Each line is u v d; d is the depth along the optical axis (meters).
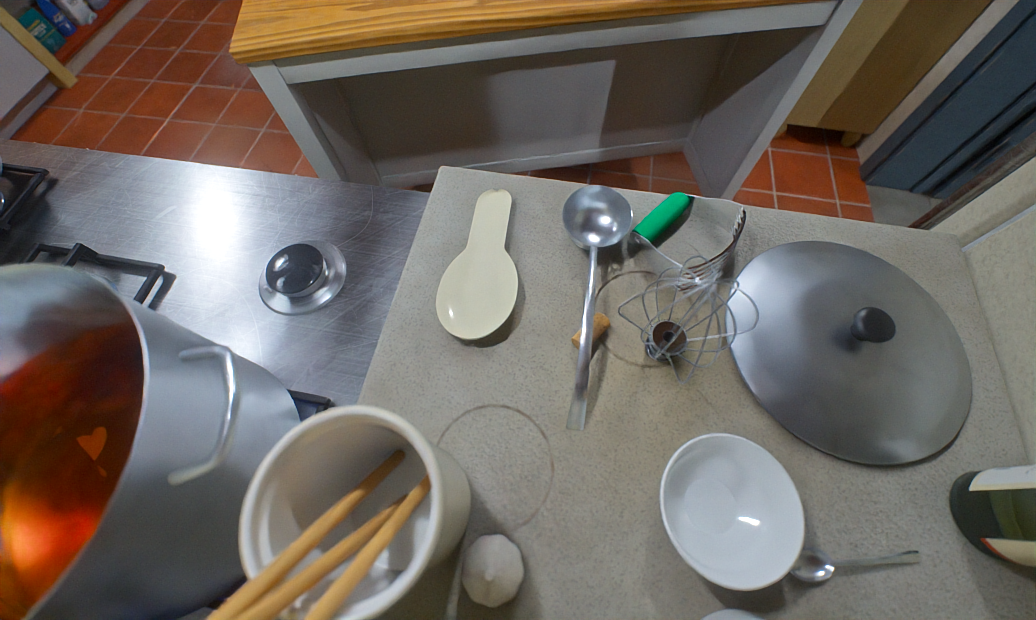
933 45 1.361
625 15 0.757
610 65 1.189
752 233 0.520
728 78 1.213
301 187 0.621
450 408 0.431
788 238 0.516
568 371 0.446
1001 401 0.422
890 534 0.372
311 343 0.511
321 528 0.270
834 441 0.396
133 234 0.589
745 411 0.424
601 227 0.521
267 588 0.218
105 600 0.233
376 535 0.279
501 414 0.427
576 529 0.380
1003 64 1.197
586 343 0.413
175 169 0.643
